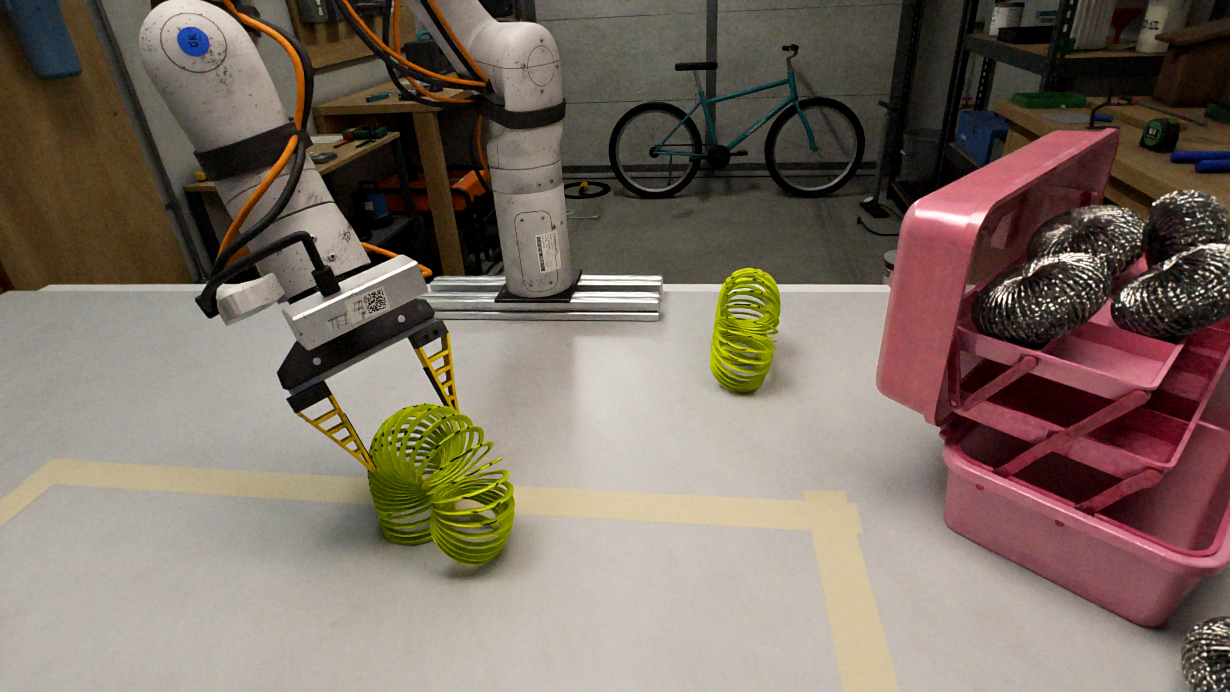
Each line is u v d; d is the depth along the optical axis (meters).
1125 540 0.420
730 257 3.407
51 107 1.647
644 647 0.455
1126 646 0.434
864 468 0.604
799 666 0.436
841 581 0.494
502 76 0.737
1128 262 0.525
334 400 0.500
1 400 0.792
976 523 0.509
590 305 0.881
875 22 4.104
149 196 1.946
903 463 0.607
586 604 0.489
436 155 2.756
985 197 0.448
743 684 0.427
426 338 0.537
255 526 0.579
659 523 0.558
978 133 2.692
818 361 0.771
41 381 0.828
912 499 0.566
